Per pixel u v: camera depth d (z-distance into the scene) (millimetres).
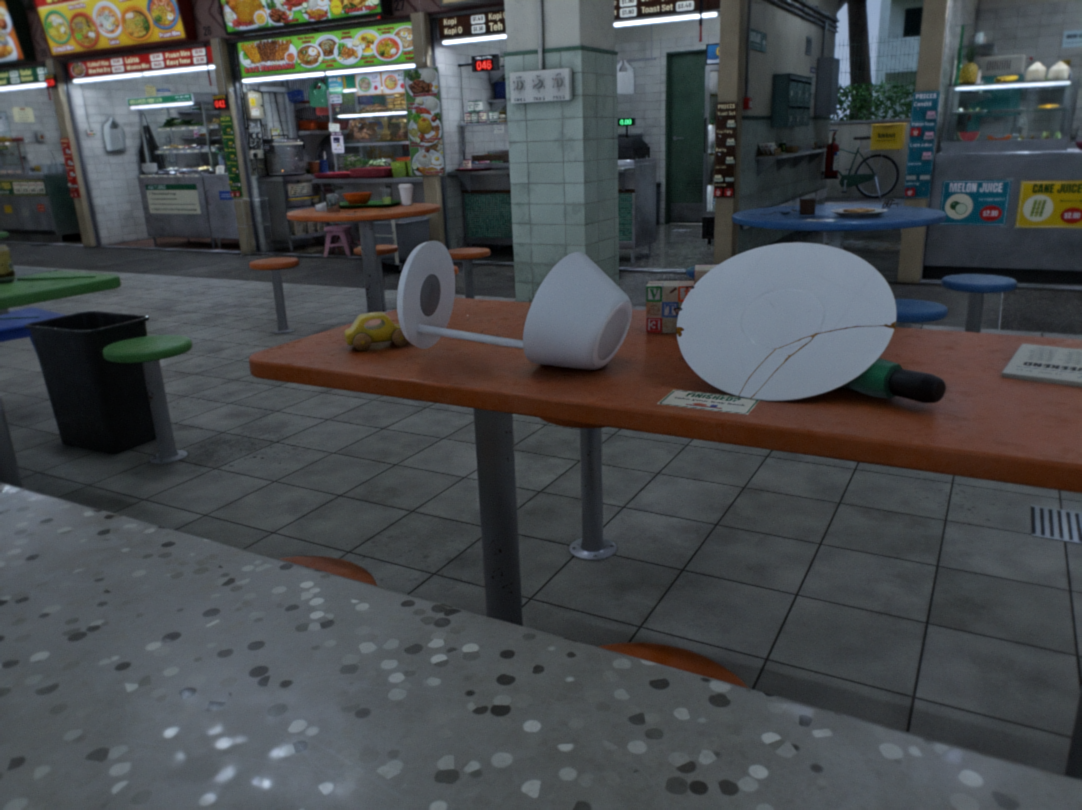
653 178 7697
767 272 1323
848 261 1284
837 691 1724
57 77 9955
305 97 9674
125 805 289
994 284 3554
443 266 1478
